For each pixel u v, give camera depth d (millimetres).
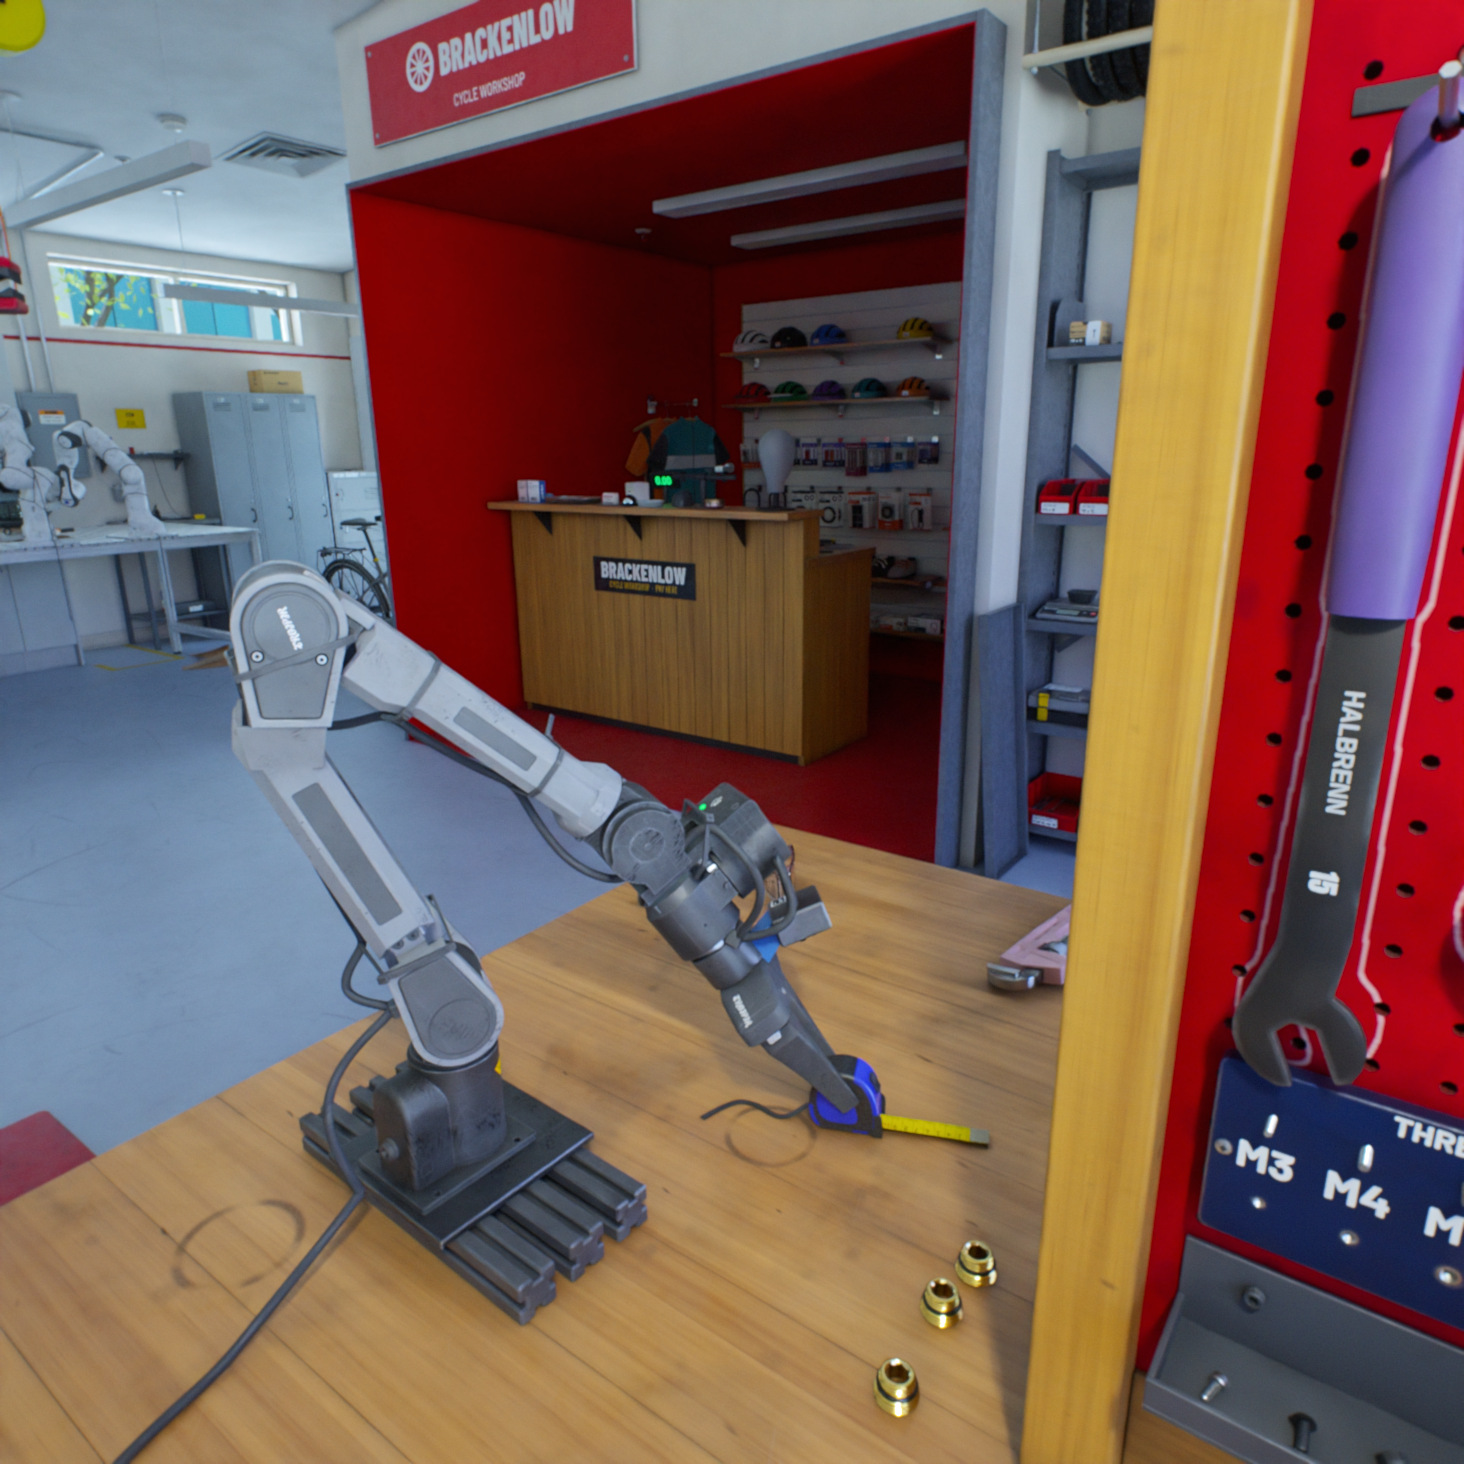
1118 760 403
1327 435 356
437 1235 653
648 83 3413
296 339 8245
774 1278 661
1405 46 319
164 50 4318
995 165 2783
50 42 4170
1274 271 348
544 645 5261
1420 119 296
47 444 6786
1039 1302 490
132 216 6481
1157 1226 469
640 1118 819
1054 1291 483
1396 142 304
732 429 6373
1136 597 384
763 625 4384
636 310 5718
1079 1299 475
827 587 4376
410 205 4472
